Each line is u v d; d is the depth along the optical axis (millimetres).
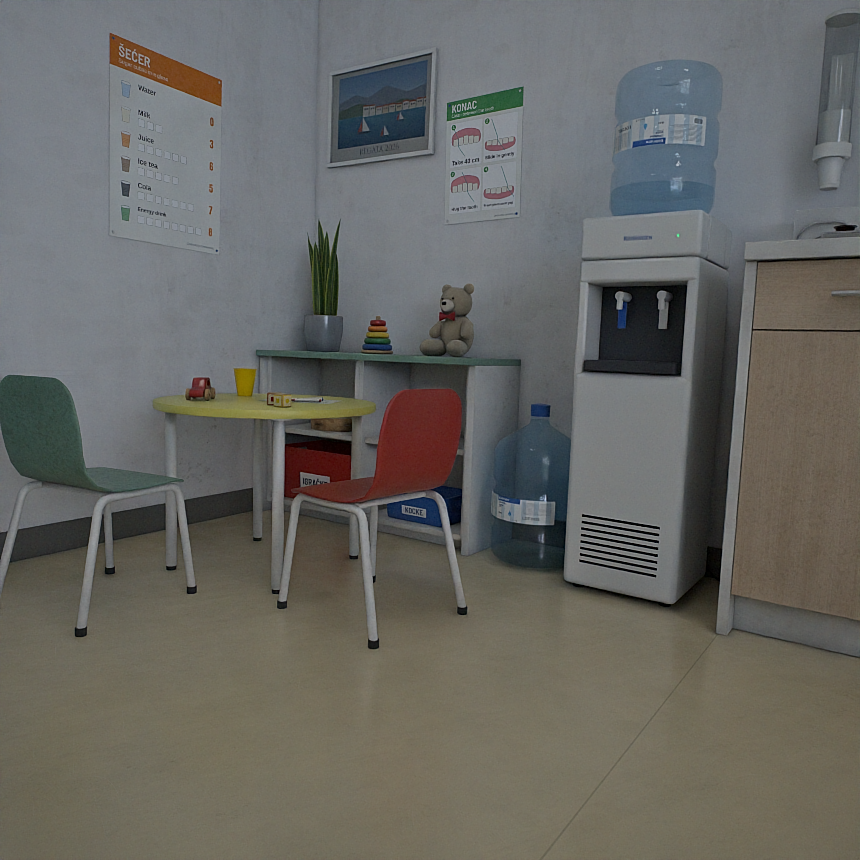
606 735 1232
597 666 1504
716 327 1945
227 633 1609
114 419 2292
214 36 2472
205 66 2453
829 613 1568
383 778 1087
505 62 2417
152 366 2387
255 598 1836
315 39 2859
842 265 1511
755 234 2022
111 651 1495
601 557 1942
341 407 1936
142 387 2364
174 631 1610
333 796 1039
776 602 1627
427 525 2422
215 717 1247
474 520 2291
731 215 2054
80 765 1093
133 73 2238
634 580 1895
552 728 1249
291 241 2849
